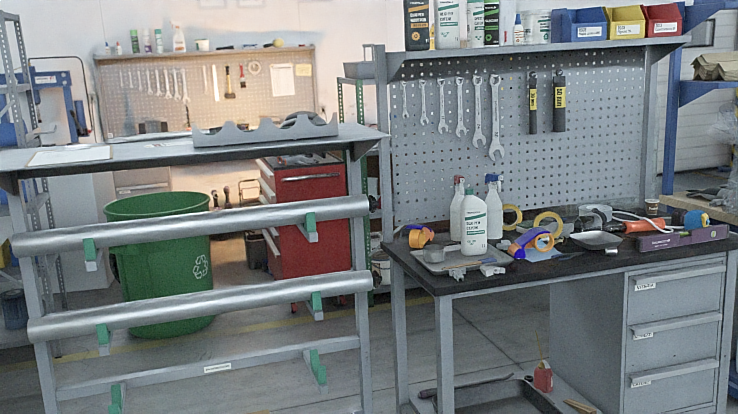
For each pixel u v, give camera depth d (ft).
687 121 25.272
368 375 9.055
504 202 9.211
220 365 8.439
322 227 13.784
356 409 9.179
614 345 8.272
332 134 7.093
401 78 8.414
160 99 20.199
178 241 12.843
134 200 14.095
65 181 15.581
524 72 8.880
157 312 7.205
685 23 9.674
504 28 22.199
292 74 21.153
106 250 16.413
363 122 13.320
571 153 9.348
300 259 13.795
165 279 12.893
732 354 10.154
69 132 18.904
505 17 22.106
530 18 8.185
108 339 7.028
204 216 7.170
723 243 8.101
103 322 7.061
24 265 7.518
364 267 8.701
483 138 8.777
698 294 8.297
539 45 8.004
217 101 20.682
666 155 10.167
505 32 22.200
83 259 16.048
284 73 21.075
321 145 8.209
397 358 9.090
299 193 13.491
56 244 6.765
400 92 8.449
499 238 8.725
